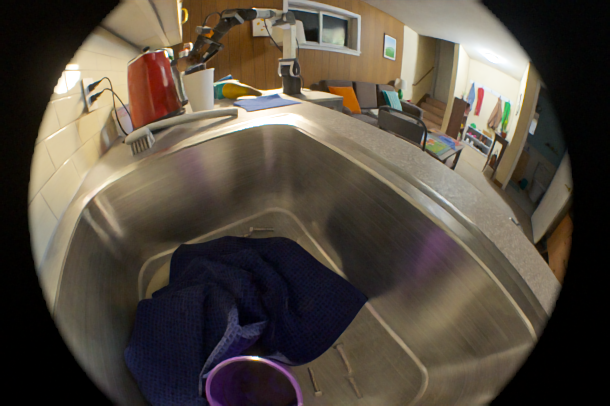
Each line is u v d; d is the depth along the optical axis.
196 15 0.871
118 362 0.074
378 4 1.348
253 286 0.213
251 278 0.219
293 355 0.181
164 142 0.263
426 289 0.142
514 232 0.104
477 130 2.650
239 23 0.406
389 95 2.299
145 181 0.212
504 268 0.077
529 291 0.050
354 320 0.218
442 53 2.602
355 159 0.187
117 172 0.192
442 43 2.387
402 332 0.181
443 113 3.166
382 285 0.200
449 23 1.004
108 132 0.341
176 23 0.449
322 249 0.306
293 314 0.214
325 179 0.242
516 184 1.990
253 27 1.278
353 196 0.205
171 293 0.194
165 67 0.266
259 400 0.128
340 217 0.239
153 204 0.237
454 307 0.111
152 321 0.152
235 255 0.257
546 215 0.755
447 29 1.237
